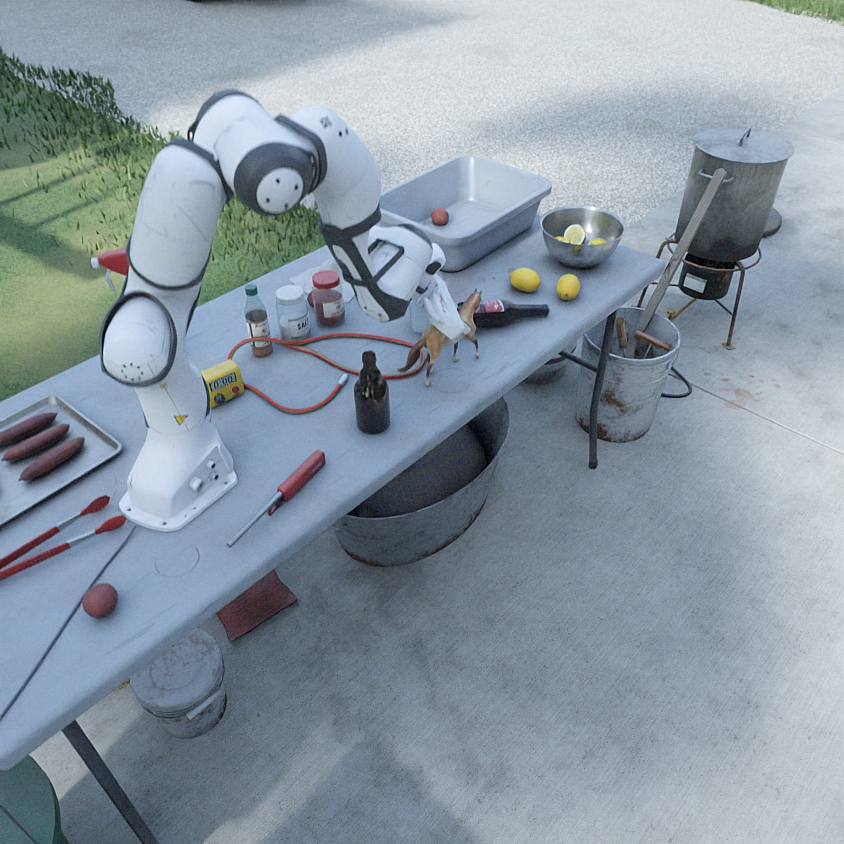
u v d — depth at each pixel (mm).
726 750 1736
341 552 2190
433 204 2172
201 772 1714
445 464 2178
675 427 2583
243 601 1999
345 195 1130
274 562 1271
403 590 2086
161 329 1112
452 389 1583
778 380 2771
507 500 2336
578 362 2243
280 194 996
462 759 1728
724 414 2631
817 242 3562
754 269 3380
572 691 1852
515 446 2521
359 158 1106
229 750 1751
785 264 3410
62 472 1408
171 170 986
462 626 1996
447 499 1976
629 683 1866
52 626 1156
